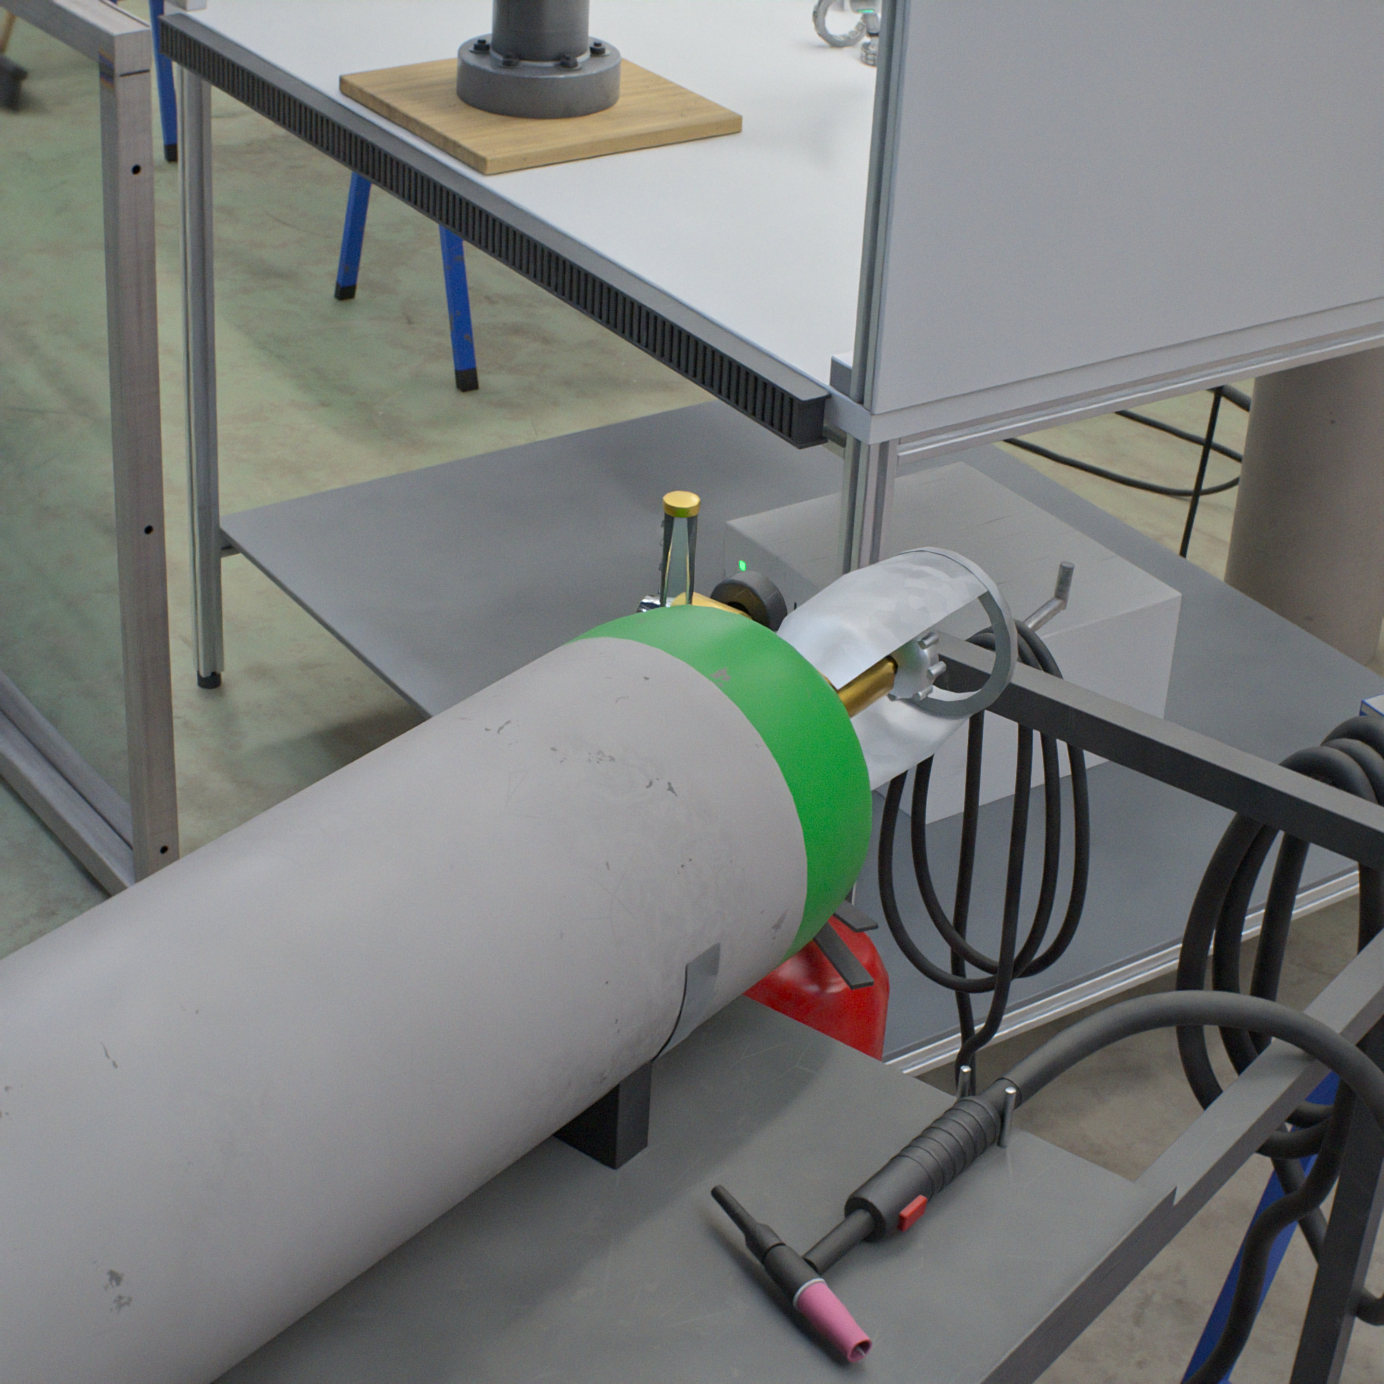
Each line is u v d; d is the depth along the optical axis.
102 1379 1.220
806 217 2.641
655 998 1.508
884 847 2.177
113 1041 1.271
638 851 1.496
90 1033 1.271
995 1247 1.529
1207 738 1.927
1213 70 2.296
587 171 2.723
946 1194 1.567
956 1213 1.553
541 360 4.624
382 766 1.492
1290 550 3.722
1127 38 2.222
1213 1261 2.754
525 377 4.559
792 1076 1.654
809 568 3.089
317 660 3.712
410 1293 1.471
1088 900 2.897
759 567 3.144
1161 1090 2.997
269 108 2.964
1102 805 3.061
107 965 1.311
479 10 3.201
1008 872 2.107
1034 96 2.192
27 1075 1.241
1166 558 3.598
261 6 3.181
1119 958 2.808
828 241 2.588
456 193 2.662
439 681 3.218
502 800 1.469
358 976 1.356
